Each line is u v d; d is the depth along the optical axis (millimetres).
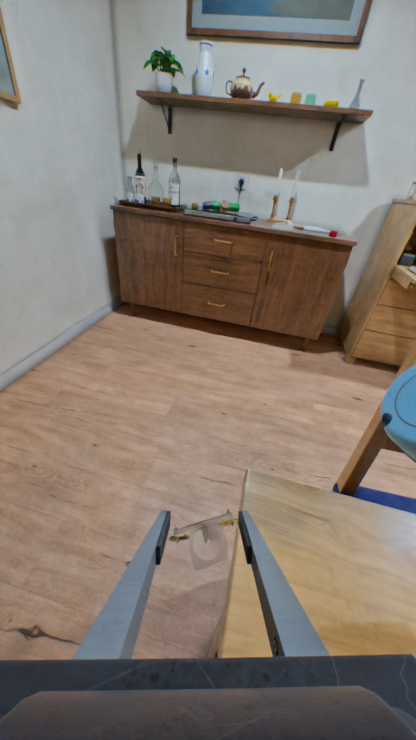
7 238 1269
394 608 237
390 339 1812
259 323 1984
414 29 1363
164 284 1986
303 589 242
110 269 2164
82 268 1833
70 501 979
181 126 1808
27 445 1150
